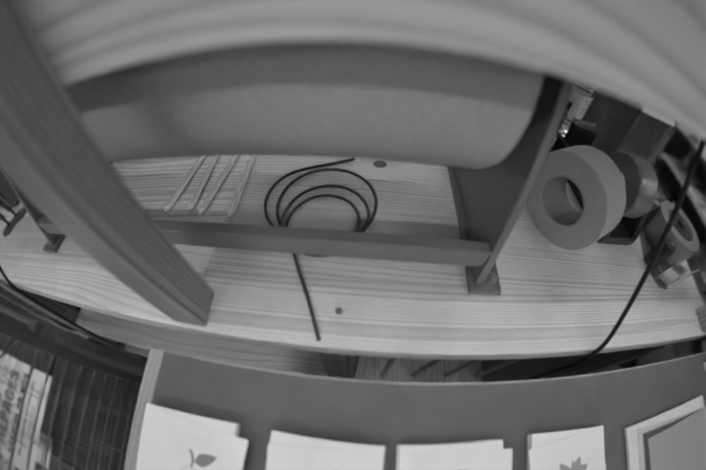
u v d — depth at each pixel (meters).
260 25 0.088
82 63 0.091
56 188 0.109
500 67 0.144
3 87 0.064
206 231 0.292
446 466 0.215
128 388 1.020
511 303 0.311
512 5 0.071
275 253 0.348
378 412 0.253
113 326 0.740
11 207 0.372
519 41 0.082
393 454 0.231
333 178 0.416
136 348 0.991
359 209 0.384
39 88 0.084
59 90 0.096
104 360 0.951
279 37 0.092
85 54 0.088
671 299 0.299
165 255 0.220
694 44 0.052
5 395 0.484
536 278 0.328
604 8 0.060
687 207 1.421
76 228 0.139
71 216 0.128
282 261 0.342
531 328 0.293
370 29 0.088
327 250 0.300
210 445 0.220
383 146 0.214
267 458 0.219
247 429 0.242
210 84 0.166
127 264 0.176
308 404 0.257
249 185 0.410
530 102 0.155
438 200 0.394
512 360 0.713
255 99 0.175
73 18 0.071
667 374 0.240
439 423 0.245
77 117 0.114
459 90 0.158
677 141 1.456
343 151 0.234
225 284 0.325
